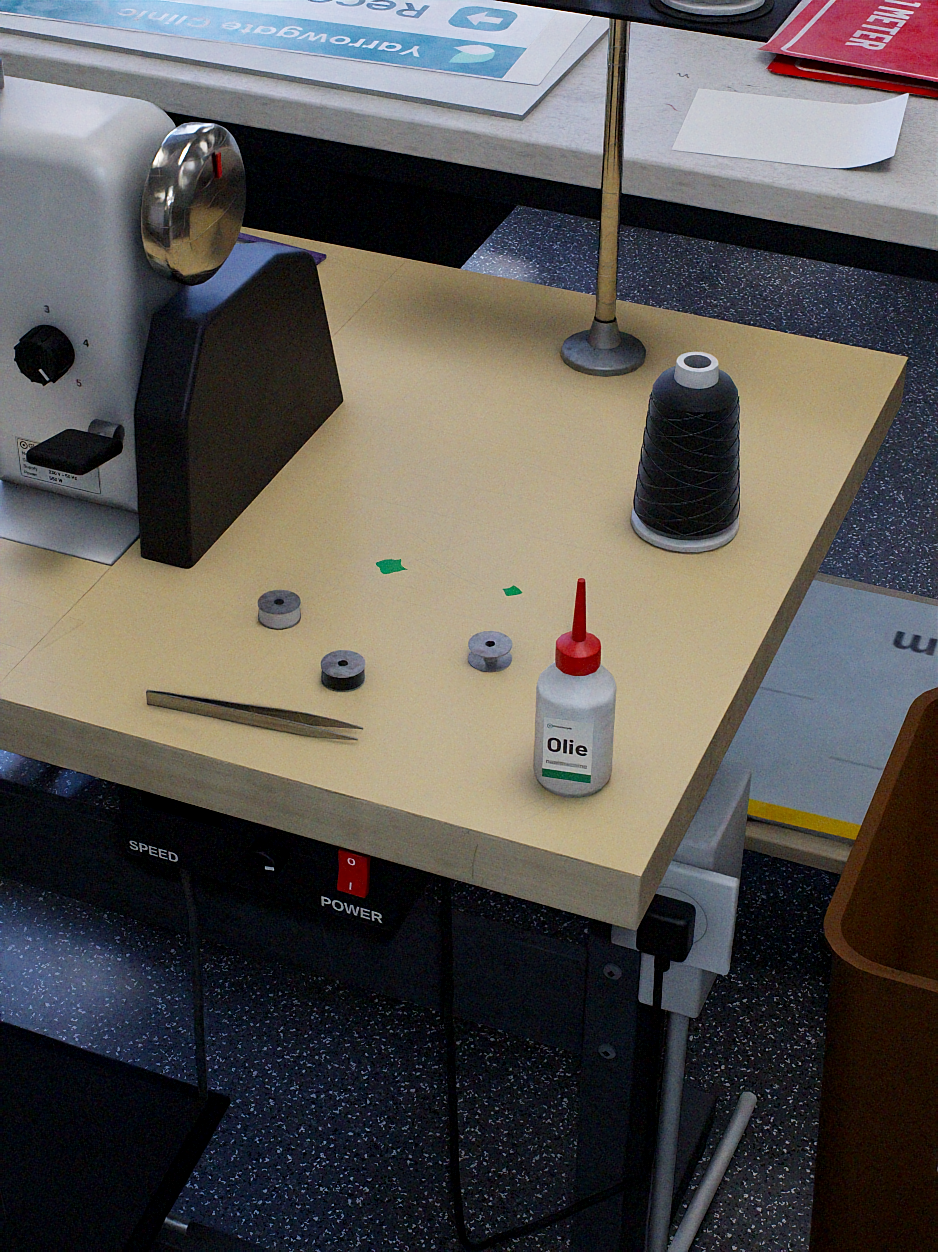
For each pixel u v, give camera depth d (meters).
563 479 1.453
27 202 1.299
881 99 1.714
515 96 1.698
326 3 1.852
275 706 1.256
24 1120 1.876
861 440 1.496
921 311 3.350
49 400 1.377
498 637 1.292
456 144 1.670
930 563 2.804
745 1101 2.052
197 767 1.228
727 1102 2.077
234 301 1.336
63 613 1.326
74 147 1.273
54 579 1.355
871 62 1.760
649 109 1.693
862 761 2.157
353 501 1.429
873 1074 1.432
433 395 1.539
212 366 1.328
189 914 1.769
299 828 1.223
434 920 1.699
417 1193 1.987
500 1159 2.020
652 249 3.508
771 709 2.221
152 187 1.267
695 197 1.618
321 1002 2.177
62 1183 1.830
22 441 1.404
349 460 1.469
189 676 1.278
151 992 2.186
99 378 1.351
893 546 2.834
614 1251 1.737
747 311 3.344
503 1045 2.133
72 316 1.333
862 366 1.578
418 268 1.694
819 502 1.433
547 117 1.679
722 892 1.469
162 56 1.763
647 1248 1.783
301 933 1.766
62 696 1.261
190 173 1.268
